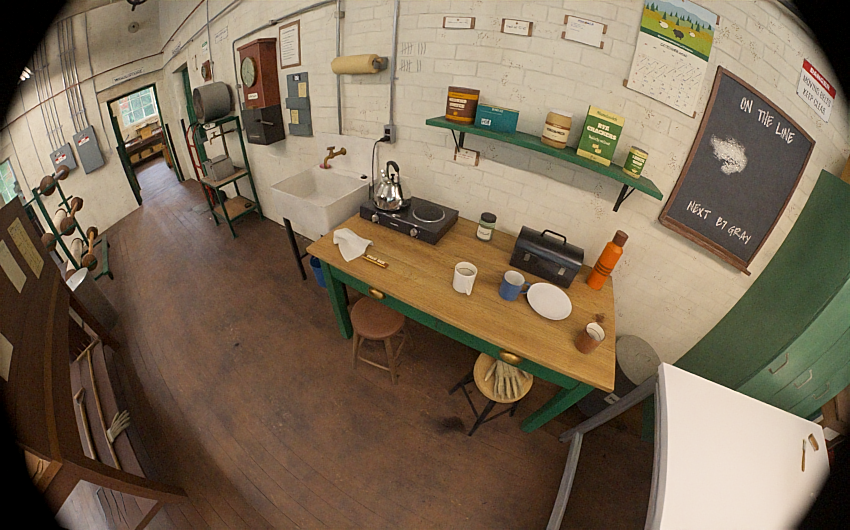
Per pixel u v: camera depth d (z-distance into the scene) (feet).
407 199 4.181
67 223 3.153
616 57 2.050
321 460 3.431
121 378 3.251
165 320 4.814
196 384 3.880
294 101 4.759
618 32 1.831
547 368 2.819
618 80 2.218
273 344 4.991
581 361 2.578
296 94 4.726
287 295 6.075
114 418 2.137
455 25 2.694
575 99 2.669
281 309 5.726
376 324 3.943
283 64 4.341
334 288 4.262
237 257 6.960
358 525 2.701
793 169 1.095
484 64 2.949
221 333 4.937
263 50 3.910
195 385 3.864
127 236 7.336
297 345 5.070
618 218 3.255
